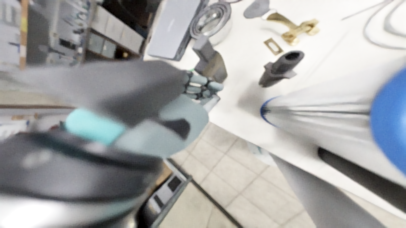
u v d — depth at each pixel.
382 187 0.084
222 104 0.250
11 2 1.040
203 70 0.143
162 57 0.354
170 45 0.322
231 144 0.935
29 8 1.072
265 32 0.210
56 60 1.458
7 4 0.984
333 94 0.055
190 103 0.050
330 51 0.160
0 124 1.218
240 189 0.873
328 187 0.293
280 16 0.180
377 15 0.139
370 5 0.143
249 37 0.226
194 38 0.254
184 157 1.219
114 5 1.538
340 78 0.061
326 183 0.309
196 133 0.056
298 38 0.178
